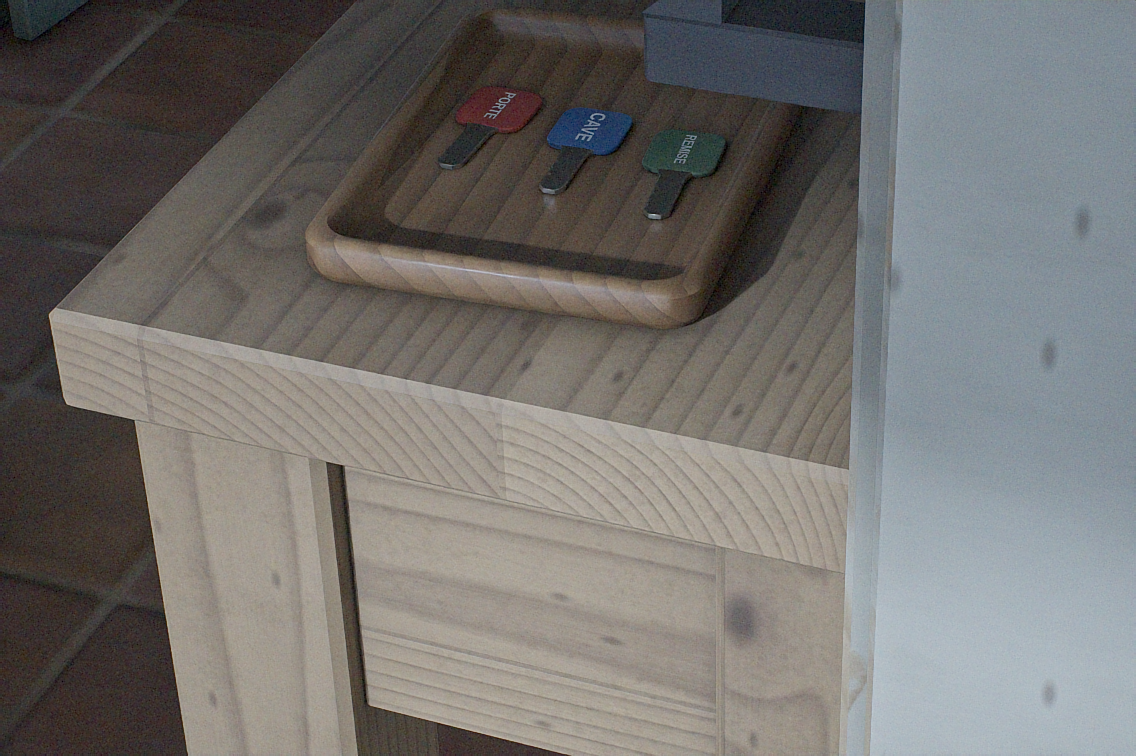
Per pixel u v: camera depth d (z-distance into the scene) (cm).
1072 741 59.4
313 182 87.3
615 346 78.8
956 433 55.8
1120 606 56.7
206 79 261.6
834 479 73.4
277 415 80.1
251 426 80.8
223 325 80.4
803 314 79.9
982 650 58.9
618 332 79.4
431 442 78.3
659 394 76.7
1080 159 51.0
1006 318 53.7
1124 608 56.7
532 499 78.1
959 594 58.2
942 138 51.9
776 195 85.6
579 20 92.9
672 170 85.6
